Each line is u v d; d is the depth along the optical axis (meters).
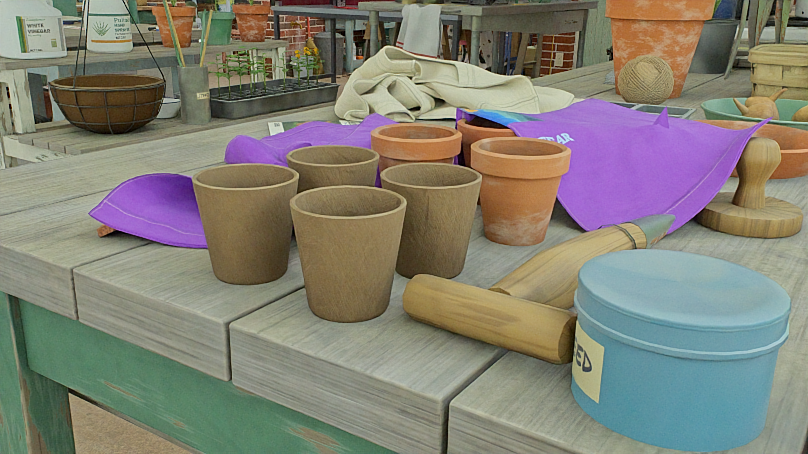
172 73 3.197
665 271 0.307
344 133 0.753
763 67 1.062
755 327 0.263
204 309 0.385
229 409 0.450
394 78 0.913
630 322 0.271
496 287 0.355
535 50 7.388
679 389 0.271
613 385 0.284
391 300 0.400
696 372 0.267
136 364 0.493
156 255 0.458
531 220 0.478
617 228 0.430
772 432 0.290
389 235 0.361
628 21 1.081
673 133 0.557
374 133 0.518
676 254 0.325
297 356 0.349
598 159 0.544
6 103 2.106
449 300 0.351
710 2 1.062
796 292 0.422
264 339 0.359
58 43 2.079
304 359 0.347
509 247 0.483
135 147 0.738
